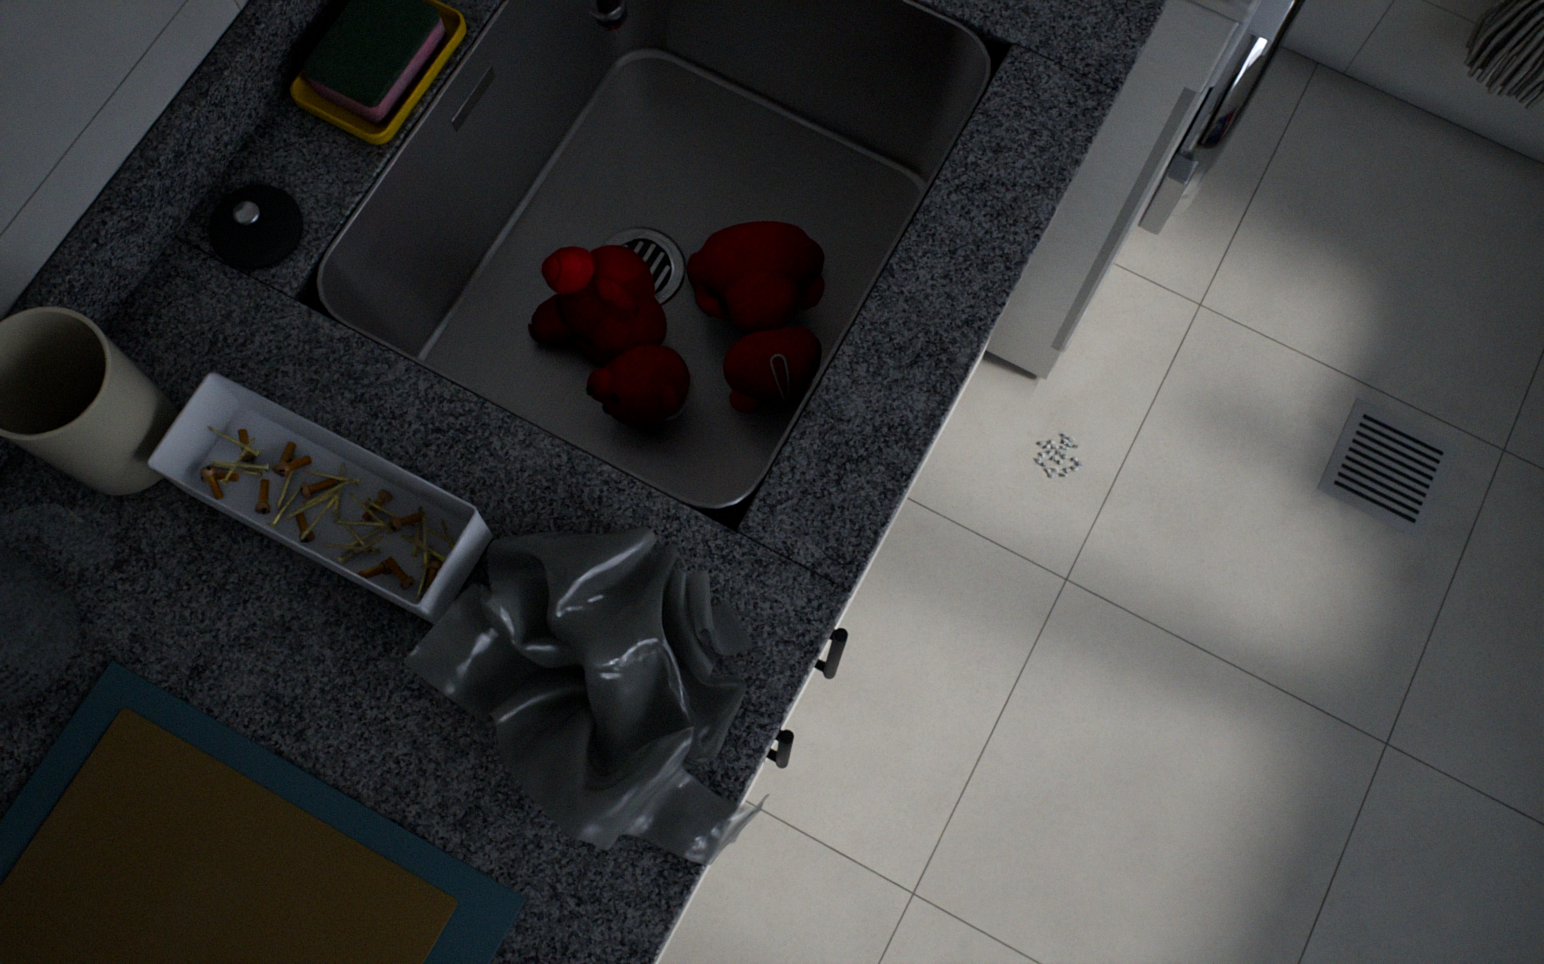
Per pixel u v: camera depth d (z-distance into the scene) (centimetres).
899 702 183.3
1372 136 210.0
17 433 91.6
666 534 98.8
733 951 173.6
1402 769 181.6
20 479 99.3
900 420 101.6
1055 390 196.8
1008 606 187.4
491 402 102.1
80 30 89.7
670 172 132.2
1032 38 111.6
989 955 173.9
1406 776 181.3
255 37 102.6
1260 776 181.0
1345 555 190.2
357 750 93.9
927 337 103.6
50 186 93.9
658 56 135.9
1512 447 195.3
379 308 116.0
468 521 97.9
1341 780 181.0
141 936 89.7
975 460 193.5
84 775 92.7
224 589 97.1
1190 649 186.0
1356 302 201.6
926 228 106.3
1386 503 192.4
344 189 106.6
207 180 105.5
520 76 119.9
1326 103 211.6
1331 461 194.1
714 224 130.6
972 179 107.7
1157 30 123.7
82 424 87.4
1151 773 181.0
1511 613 188.1
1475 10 190.9
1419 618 187.7
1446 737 182.9
